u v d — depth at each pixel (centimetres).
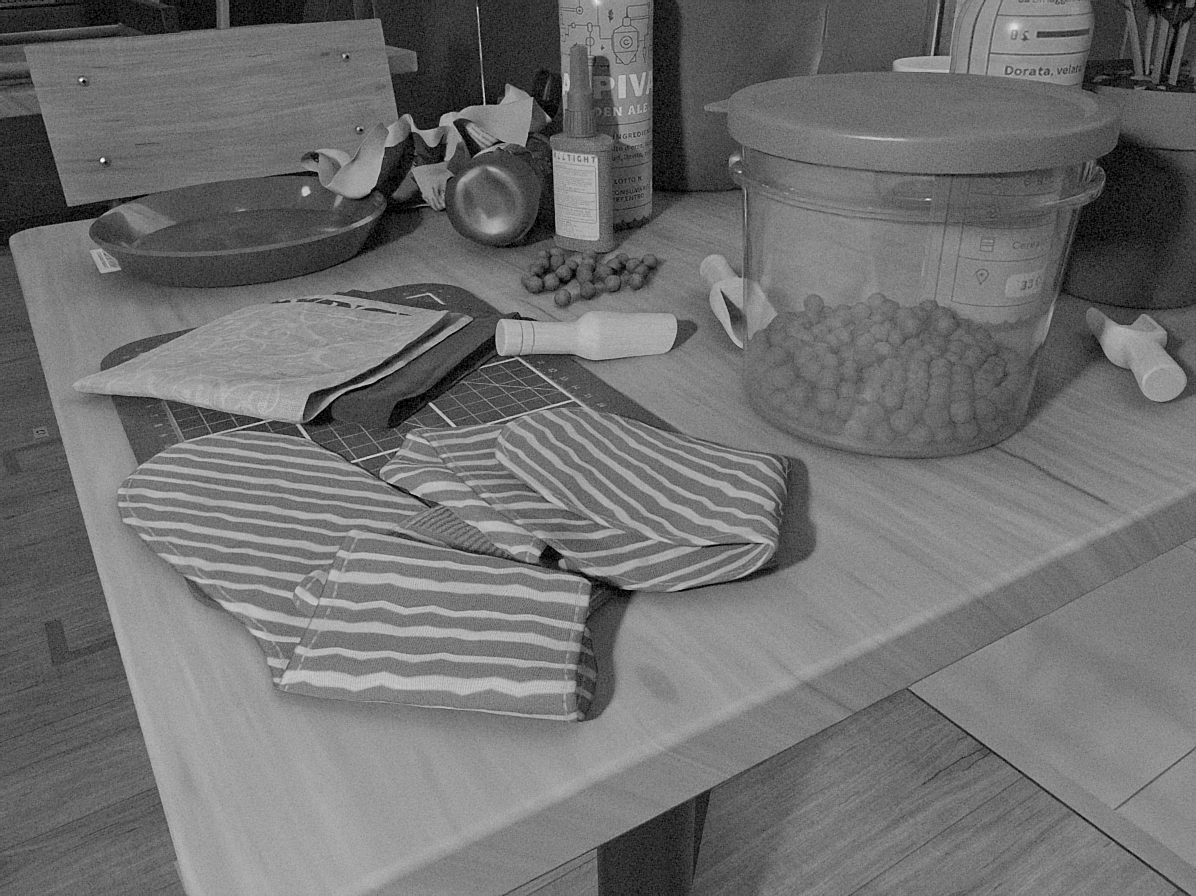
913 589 28.7
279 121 120.9
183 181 117.1
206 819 21.9
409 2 406.8
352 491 33.3
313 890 20.3
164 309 50.6
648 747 23.6
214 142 117.9
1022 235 43.1
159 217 61.9
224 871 20.7
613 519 30.6
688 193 68.6
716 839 110.6
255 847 21.3
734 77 63.2
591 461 33.4
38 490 181.7
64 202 318.7
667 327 44.1
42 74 107.3
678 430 37.7
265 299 51.6
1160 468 34.4
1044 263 44.6
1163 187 44.1
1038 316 47.2
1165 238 45.4
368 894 20.5
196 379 38.8
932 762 119.7
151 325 48.7
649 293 51.1
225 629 27.8
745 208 64.9
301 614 27.7
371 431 37.6
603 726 24.2
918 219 61.9
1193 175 43.5
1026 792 115.4
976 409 35.2
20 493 180.9
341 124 124.1
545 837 22.8
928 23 241.7
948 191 43.8
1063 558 30.4
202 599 28.7
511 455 33.0
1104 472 34.3
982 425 35.9
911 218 62.1
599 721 24.4
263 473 34.5
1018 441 36.4
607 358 43.5
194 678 26.0
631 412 38.5
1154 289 46.9
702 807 109.3
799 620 27.6
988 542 30.7
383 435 37.3
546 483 31.6
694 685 25.4
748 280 46.8
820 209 64.3
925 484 33.9
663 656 26.4
